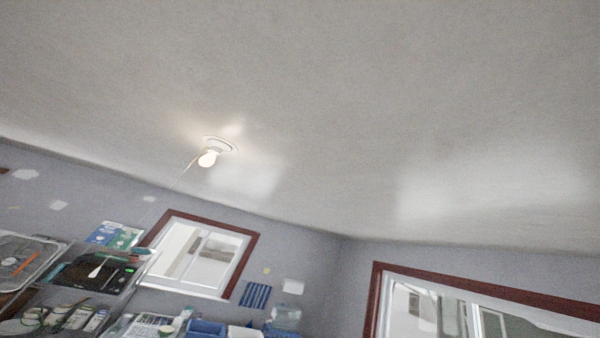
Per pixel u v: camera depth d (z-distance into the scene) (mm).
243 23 356
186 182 1954
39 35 512
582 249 1020
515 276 1334
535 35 274
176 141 980
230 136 787
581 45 272
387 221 1463
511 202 736
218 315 2432
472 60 322
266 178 1193
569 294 1111
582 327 1053
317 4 302
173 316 2299
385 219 1422
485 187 681
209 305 2448
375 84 407
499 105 384
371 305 2166
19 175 2438
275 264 2902
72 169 2641
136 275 1987
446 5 267
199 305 2418
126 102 733
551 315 1158
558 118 380
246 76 472
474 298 1499
